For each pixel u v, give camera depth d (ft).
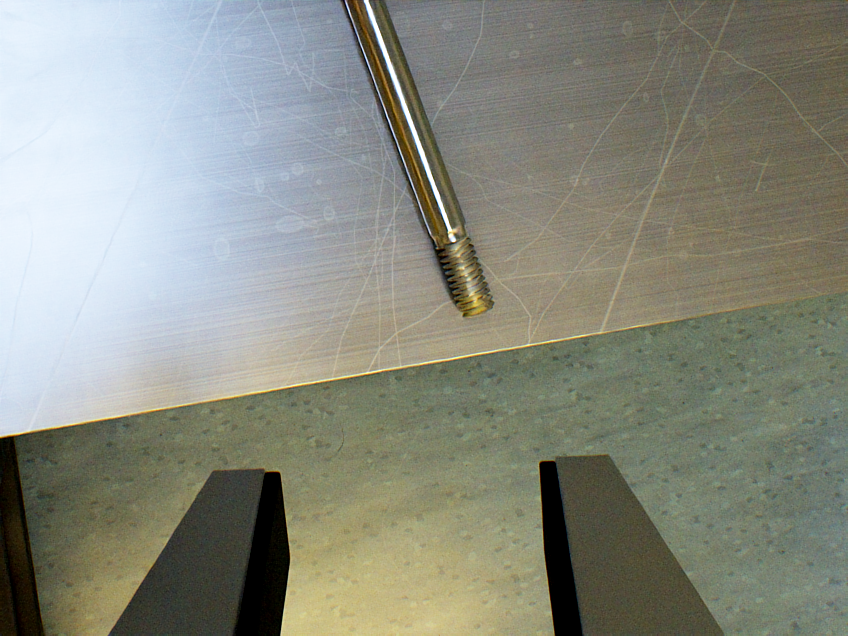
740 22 1.066
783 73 1.068
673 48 1.056
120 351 0.975
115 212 0.982
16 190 0.973
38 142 0.978
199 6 1.003
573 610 0.500
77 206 0.978
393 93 0.994
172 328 0.982
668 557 0.517
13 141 0.975
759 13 1.069
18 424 0.961
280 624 0.568
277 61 1.008
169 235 0.987
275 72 1.007
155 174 0.988
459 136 1.025
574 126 1.039
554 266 1.028
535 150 1.033
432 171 0.993
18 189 0.973
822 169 1.066
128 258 0.981
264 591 0.534
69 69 0.985
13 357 0.964
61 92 0.983
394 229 1.012
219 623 0.505
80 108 0.984
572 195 1.034
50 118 0.980
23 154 0.976
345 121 1.013
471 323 1.015
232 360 0.986
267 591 0.541
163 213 0.987
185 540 0.554
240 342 0.988
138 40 0.994
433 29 1.028
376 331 1.004
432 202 0.993
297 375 0.993
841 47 1.077
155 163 0.989
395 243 1.011
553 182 1.033
